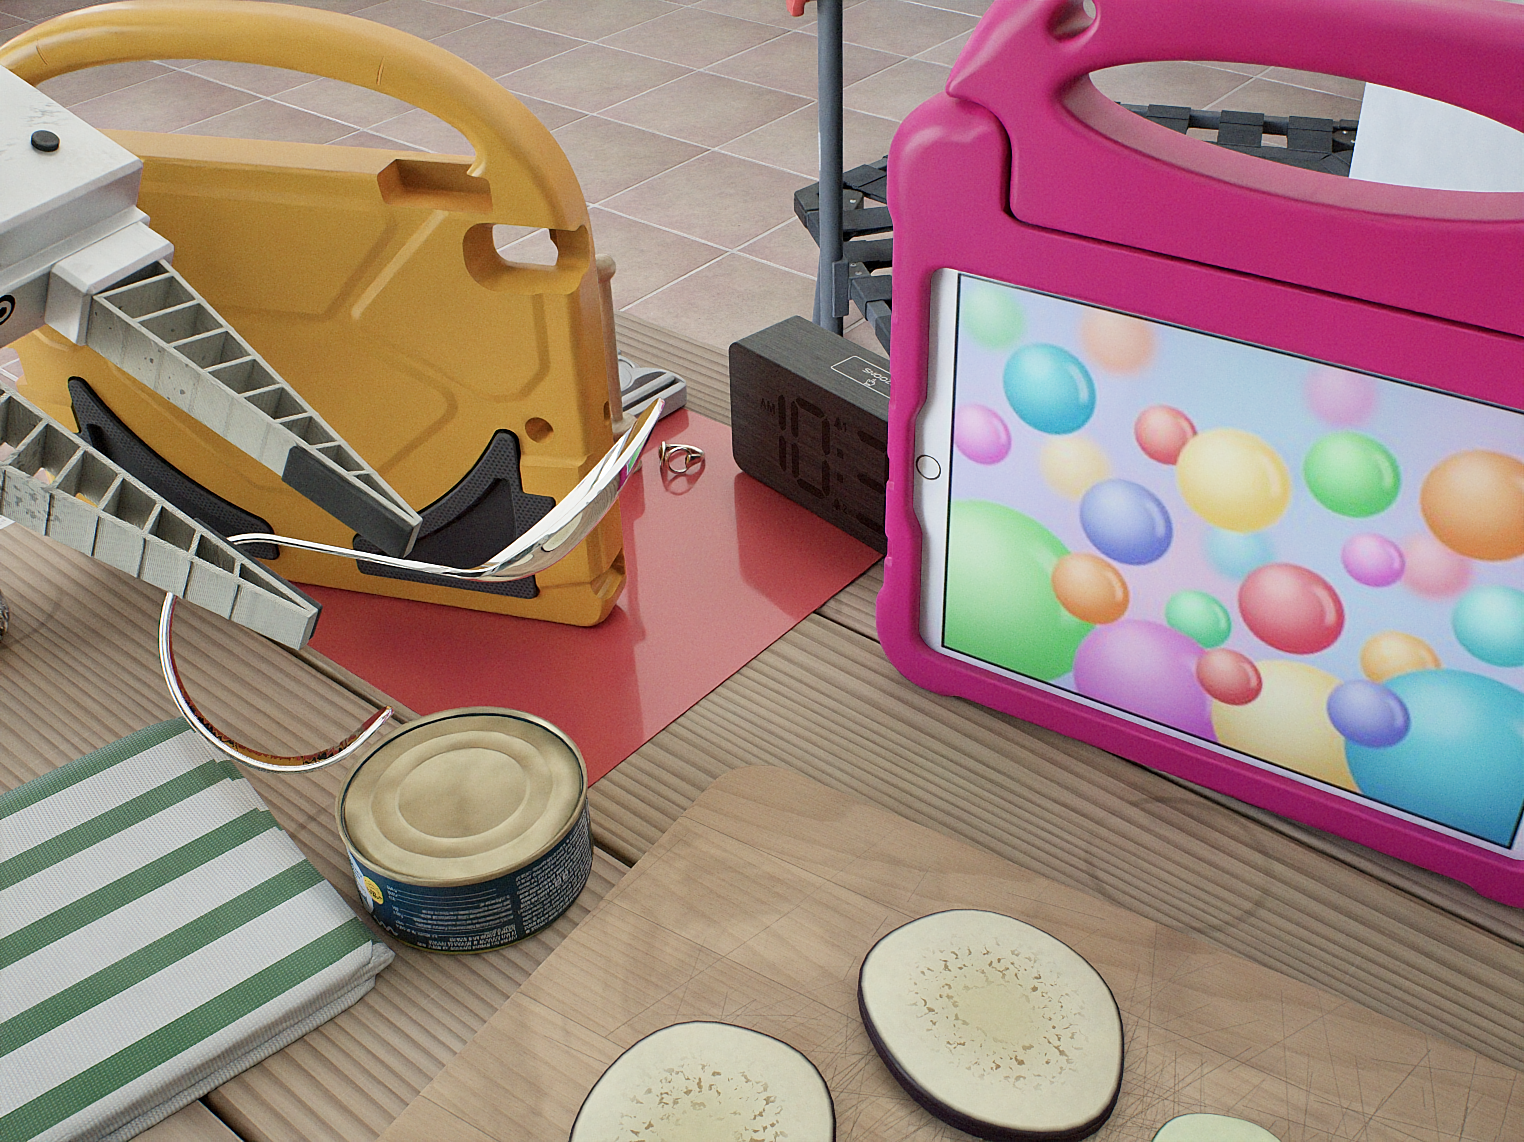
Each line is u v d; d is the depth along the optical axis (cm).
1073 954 49.6
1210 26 43.9
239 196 59.2
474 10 423.2
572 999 49.7
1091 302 50.5
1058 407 53.9
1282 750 56.2
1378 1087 46.2
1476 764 52.1
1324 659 53.3
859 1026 48.6
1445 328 44.6
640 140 343.9
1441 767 52.9
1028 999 48.1
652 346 87.8
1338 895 54.6
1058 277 50.6
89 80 387.8
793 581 69.8
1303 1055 47.2
